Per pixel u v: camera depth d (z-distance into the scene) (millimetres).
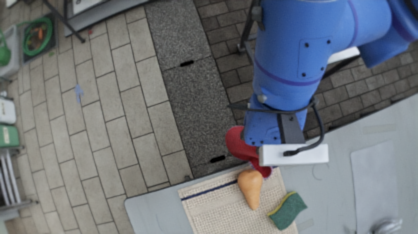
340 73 1486
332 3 200
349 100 1470
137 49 1479
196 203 674
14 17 1506
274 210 668
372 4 264
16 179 1383
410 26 397
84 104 1442
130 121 1437
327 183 686
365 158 692
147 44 1483
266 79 306
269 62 283
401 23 408
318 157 291
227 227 668
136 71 1466
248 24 1084
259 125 388
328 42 238
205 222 669
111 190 1396
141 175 1408
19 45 1469
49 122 1429
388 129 705
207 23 1501
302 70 269
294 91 298
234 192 678
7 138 1270
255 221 671
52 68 1463
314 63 262
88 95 1448
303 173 688
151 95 1453
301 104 323
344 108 1464
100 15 1420
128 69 1467
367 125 705
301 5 208
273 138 415
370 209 676
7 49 1406
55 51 1475
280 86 298
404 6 382
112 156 1416
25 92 1445
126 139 1426
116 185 1400
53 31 1501
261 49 286
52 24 1505
